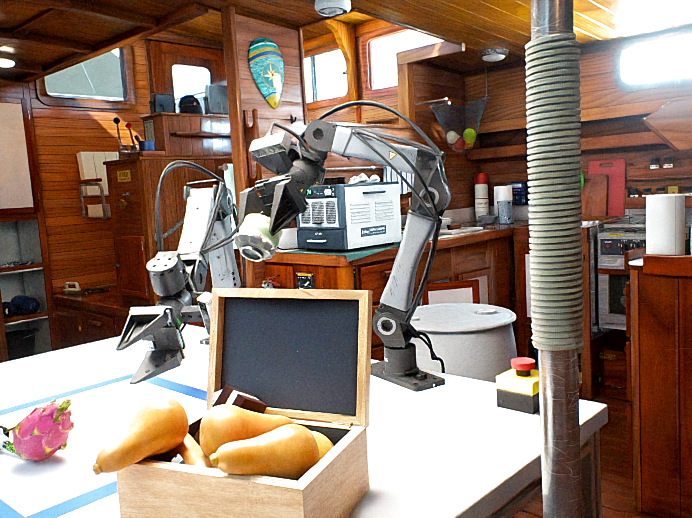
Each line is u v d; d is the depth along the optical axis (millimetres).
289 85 3212
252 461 696
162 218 3645
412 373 1284
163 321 1166
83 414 1188
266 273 3124
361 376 828
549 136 616
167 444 762
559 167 617
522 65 3990
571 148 619
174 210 3698
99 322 4027
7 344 4551
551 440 658
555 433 655
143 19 3057
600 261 3406
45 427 938
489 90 4187
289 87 3212
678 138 2139
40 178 4495
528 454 909
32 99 4491
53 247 4626
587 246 3445
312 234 2925
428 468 881
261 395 902
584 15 3124
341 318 863
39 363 1584
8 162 4333
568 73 609
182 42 5237
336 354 861
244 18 3002
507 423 1026
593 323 3519
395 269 1247
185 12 2942
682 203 2214
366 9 2988
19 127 4375
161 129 3646
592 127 3913
